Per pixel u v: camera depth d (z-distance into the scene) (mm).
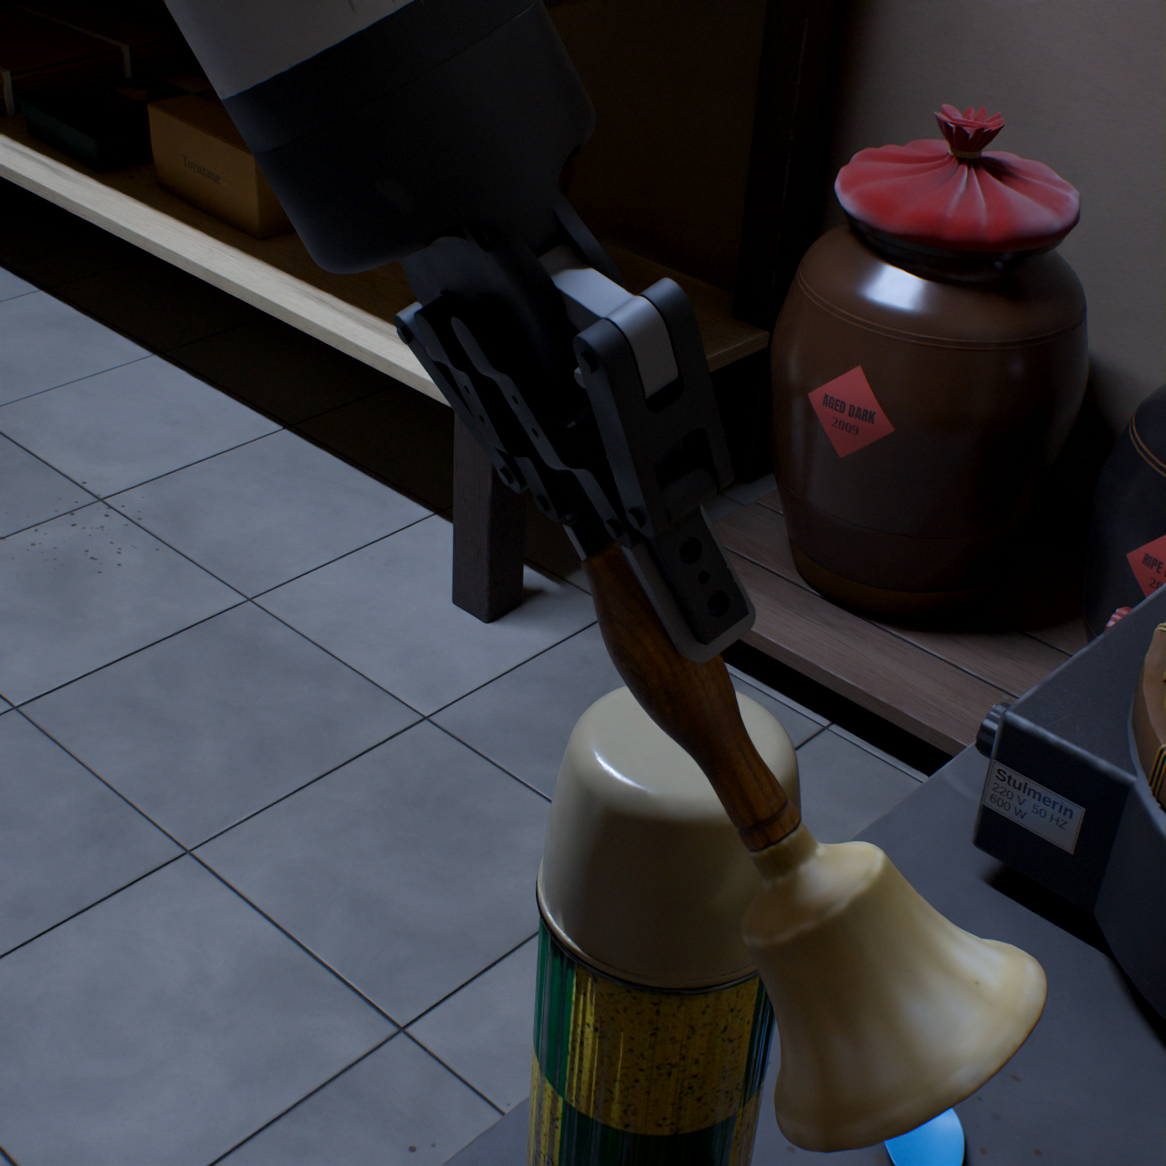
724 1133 559
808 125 1986
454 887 1560
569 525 444
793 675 1870
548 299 368
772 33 1937
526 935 1513
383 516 2106
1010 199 1619
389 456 2235
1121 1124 720
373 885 1556
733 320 2129
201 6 354
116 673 1805
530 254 367
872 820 1672
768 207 2033
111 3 3003
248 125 371
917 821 879
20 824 1598
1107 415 1926
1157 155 1773
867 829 871
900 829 873
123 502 2100
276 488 2149
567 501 442
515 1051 1401
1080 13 1774
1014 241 1599
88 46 2728
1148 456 1520
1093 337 1902
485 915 1532
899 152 1711
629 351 352
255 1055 1383
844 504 1747
